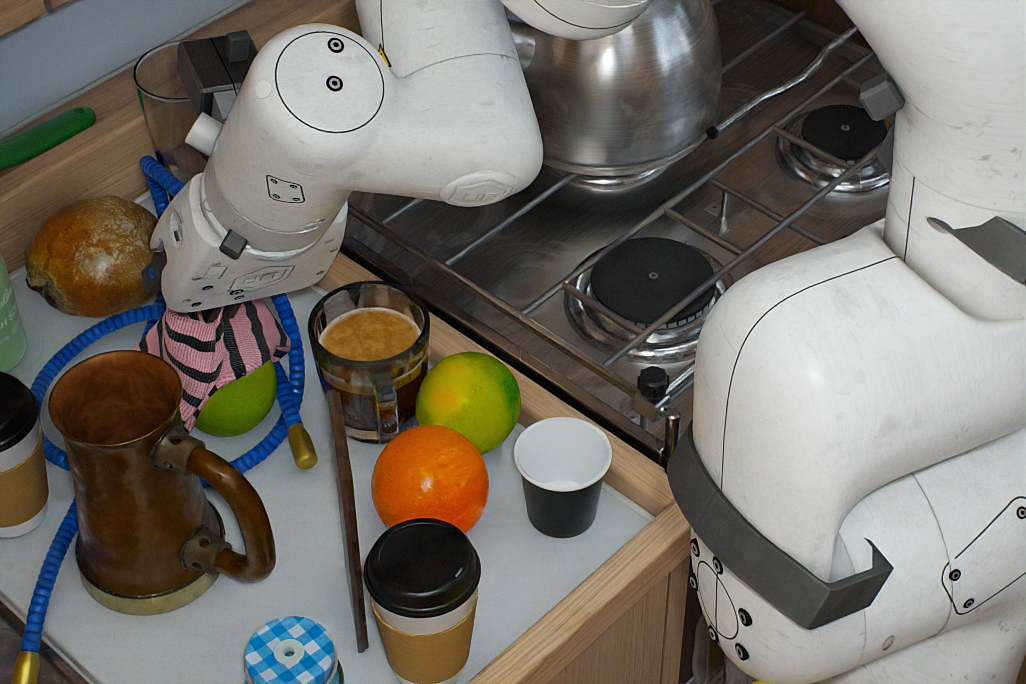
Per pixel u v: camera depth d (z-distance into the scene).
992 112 0.612
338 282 1.318
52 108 1.439
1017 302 0.668
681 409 1.316
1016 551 0.755
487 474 1.154
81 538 1.120
